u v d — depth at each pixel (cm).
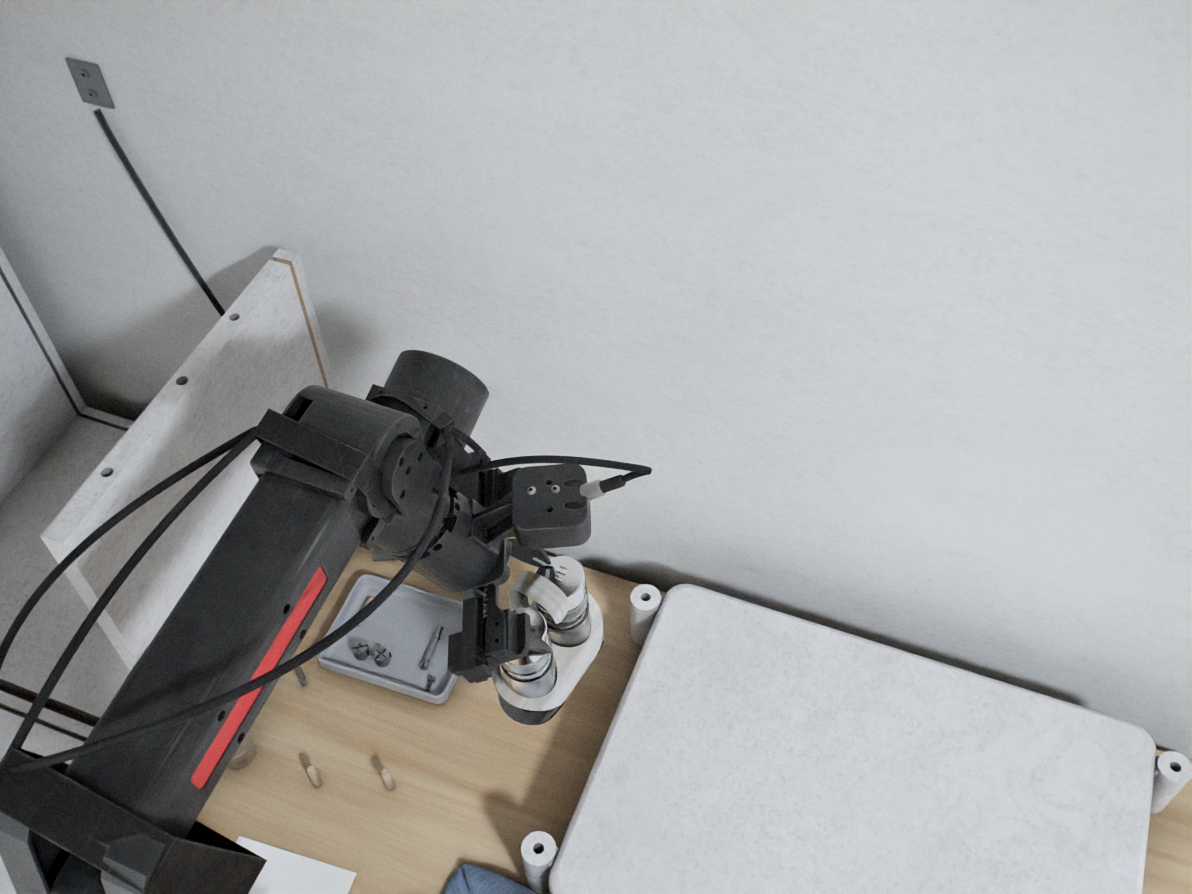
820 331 84.7
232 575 59.7
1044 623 100.1
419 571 76.0
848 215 76.3
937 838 91.1
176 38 86.6
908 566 101.2
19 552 116.4
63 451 124.5
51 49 92.4
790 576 108.7
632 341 92.8
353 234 95.6
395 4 77.1
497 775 103.2
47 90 96.3
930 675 99.9
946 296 78.2
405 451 64.4
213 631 58.0
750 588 112.6
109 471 81.9
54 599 113.0
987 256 74.7
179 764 54.6
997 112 67.2
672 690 99.3
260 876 97.8
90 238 109.7
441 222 90.8
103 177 102.1
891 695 98.8
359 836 99.9
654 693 99.2
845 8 65.9
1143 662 99.1
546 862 90.3
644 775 94.6
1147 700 102.8
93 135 98.4
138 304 115.0
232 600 58.9
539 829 100.1
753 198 78.1
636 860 90.3
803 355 87.1
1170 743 106.3
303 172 92.3
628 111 76.6
